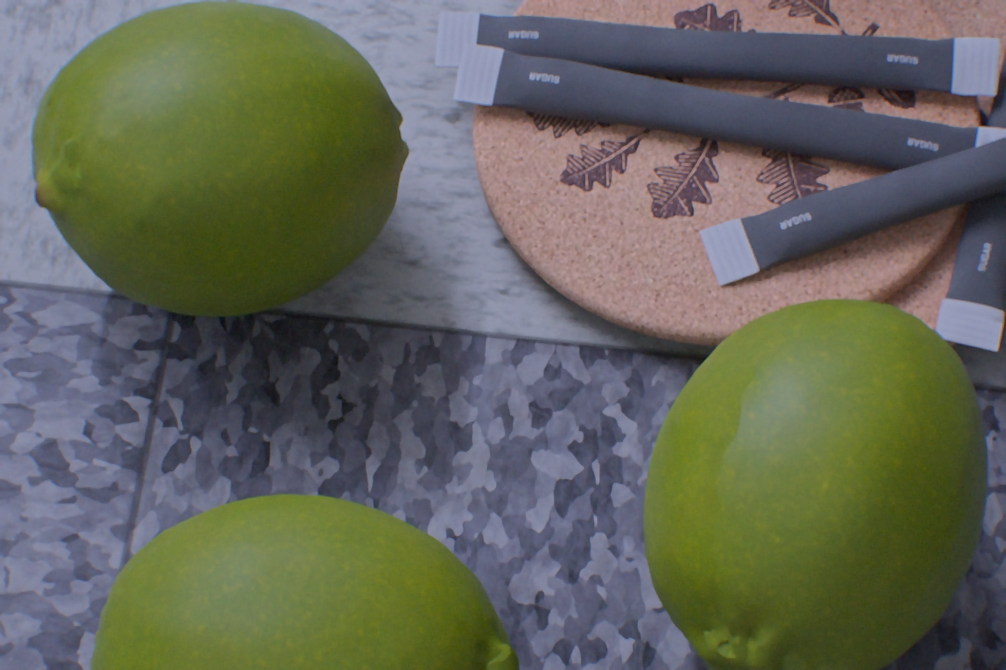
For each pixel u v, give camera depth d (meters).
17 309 0.577
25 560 0.549
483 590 0.503
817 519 0.494
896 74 0.588
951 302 0.568
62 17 0.614
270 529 0.489
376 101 0.552
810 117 0.582
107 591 0.546
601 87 0.587
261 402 0.568
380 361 0.573
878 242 0.575
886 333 0.510
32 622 0.542
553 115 0.591
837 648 0.503
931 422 0.503
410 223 0.590
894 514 0.497
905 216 0.571
